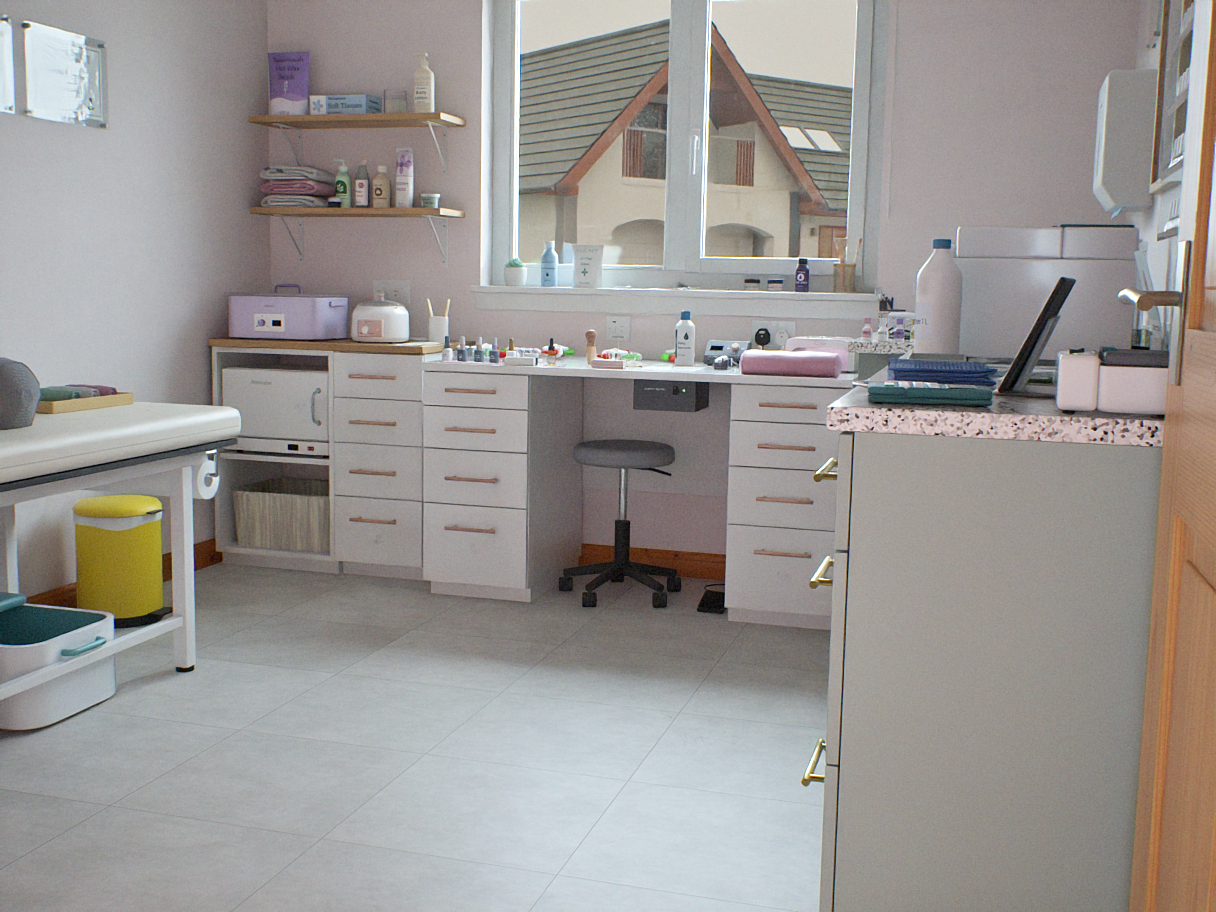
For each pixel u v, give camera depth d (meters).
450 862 2.317
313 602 4.136
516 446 4.085
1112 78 3.298
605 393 4.565
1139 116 3.291
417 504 4.379
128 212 4.116
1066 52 4.063
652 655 3.624
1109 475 1.526
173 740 2.894
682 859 2.348
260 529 4.602
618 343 4.575
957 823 1.624
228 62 4.596
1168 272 2.932
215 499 4.606
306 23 4.779
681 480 4.524
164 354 4.335
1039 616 1.567
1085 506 1.537
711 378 3.870
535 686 3.328
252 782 2.664
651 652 3.653
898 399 1.641
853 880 1.670
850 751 1.652
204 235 4.515
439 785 2.667
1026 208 4.149
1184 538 1.346
